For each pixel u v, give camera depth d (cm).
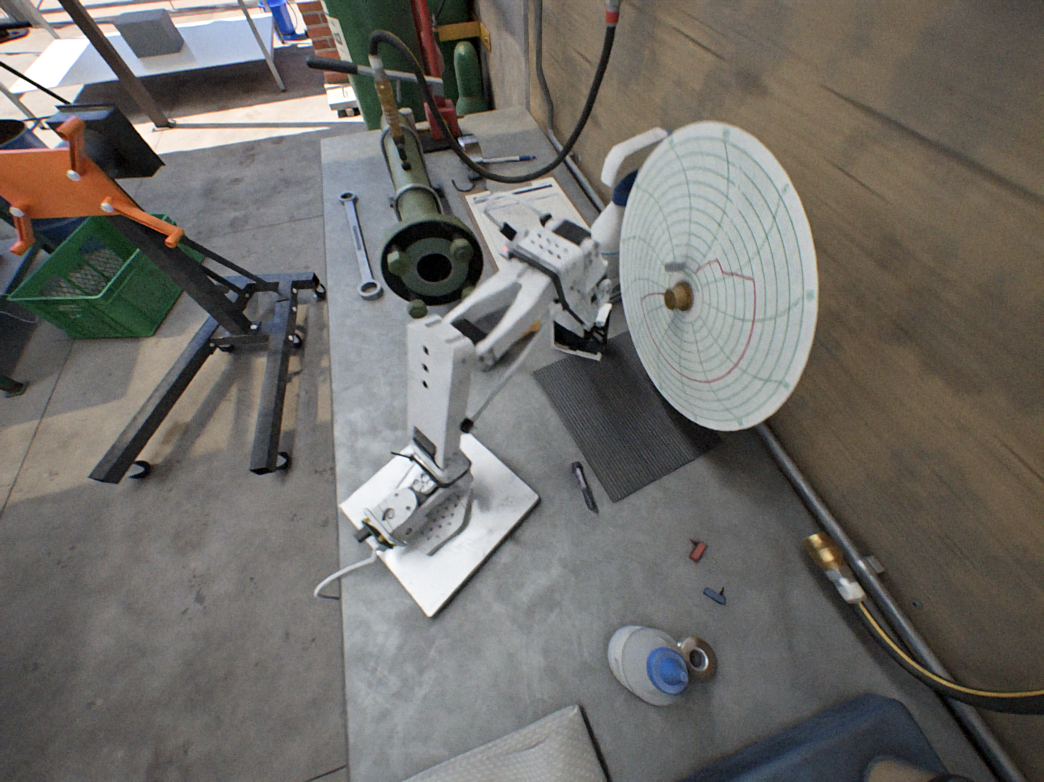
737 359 32.0
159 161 117.8
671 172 33.5
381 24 95.7
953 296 27.5
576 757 31.7
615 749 35.0
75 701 105.8
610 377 56.4
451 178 86.9
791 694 36.9
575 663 38.5
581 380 56.2
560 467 49.6
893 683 37.2
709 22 40.9
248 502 134.7
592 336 55.7
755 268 27.5
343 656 39.2
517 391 56.0
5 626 115.7
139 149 111.7
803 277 24.1
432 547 41.8
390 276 53.9
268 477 139.5
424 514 40.7
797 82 33.9
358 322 63.8
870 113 29.3
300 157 261.9
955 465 30.3
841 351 36.8
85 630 114.8
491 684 37.7
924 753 30.0
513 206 80.0
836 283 35.4
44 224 193.8
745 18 36.9
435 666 38.6
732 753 34.7
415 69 57.3
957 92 24.5
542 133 97.3
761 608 40.8
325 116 294.4
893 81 27.4
